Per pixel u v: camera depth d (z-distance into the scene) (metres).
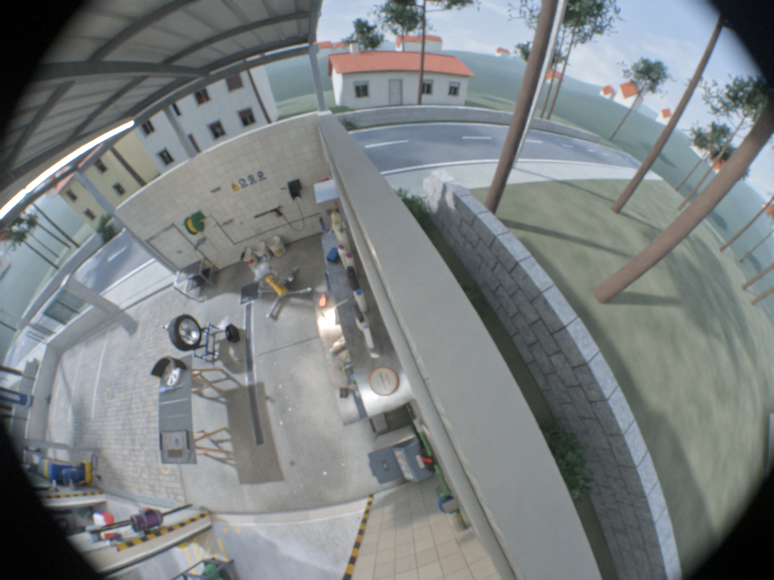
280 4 0.581
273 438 1.975
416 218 3.795
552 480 0.260
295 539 1.169
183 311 2.999
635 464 0.761
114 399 1.573
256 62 1.366
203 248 3.044
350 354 1.018
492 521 0.254
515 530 0.205
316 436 2.057
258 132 2.101
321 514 1.444
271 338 2.811
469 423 0.368
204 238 2.904
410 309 0.532
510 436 0.340
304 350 2.730
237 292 3.288
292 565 0.904
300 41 1.429
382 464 1.347
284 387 2.401
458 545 0.595
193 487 1.259
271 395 2.316
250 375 2.526
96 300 2.136
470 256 3.283
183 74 0.785
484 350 0.464
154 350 2.423
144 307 2.973
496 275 2.759
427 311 0.528
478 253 3.051
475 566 0.398
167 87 0.962
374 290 0.703
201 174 2.084
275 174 2.748
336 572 0.930
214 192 2.415
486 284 3.075
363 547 0.748
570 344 1.705
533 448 0.316
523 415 0.364
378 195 0.837
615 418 1.115
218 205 2.620
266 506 1.391
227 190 2.522
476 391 0.408
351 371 1.501
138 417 1.593
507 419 0.364
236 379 2.386
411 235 0.690
